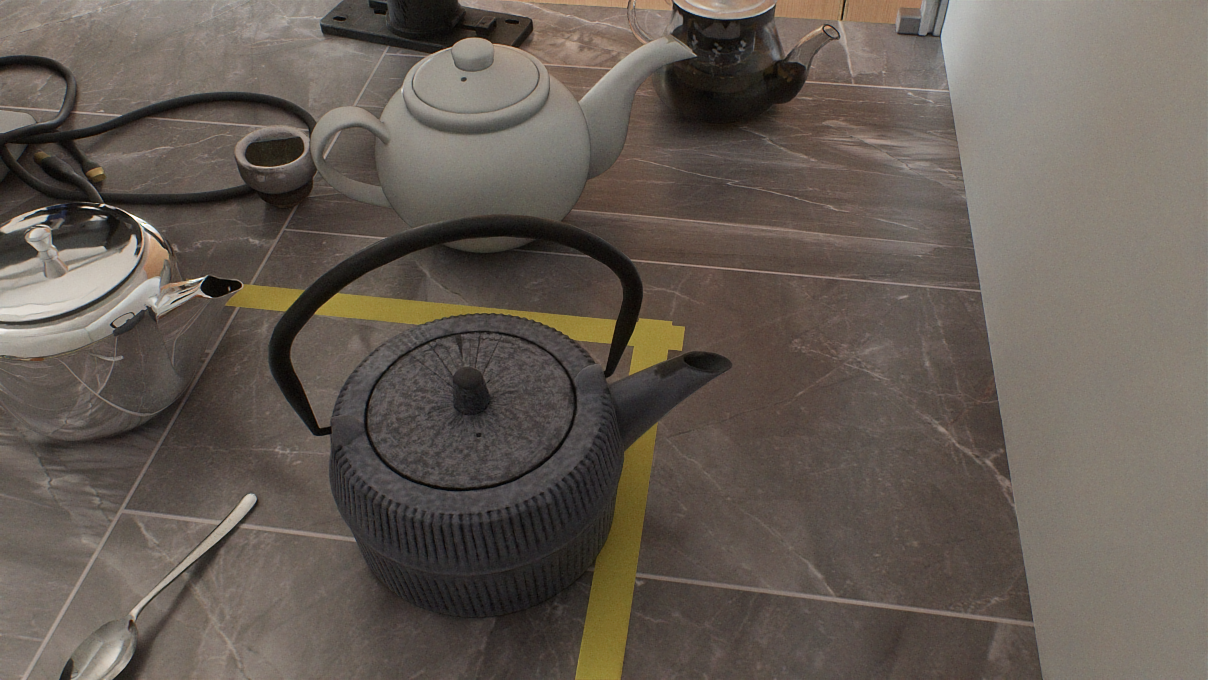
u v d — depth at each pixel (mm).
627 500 592
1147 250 436
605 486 526
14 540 580
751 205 783
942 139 840
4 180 821
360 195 709
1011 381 617
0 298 566
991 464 607
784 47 947
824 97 887
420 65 705
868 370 661
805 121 862
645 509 588
